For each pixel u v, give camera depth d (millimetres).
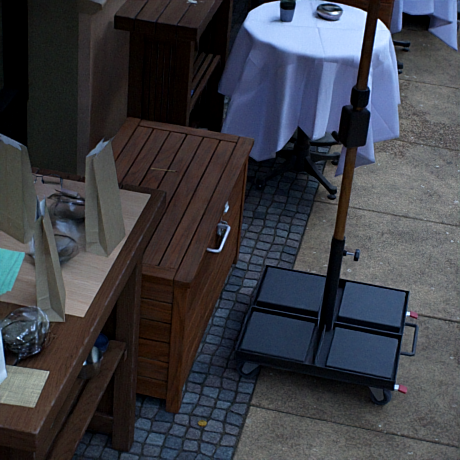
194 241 3949
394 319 4360
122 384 3736
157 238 3950
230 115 5084
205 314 4308
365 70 3778
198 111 5695
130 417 3804
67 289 3048
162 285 3799
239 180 4543
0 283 3039
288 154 5511
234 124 5109
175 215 4080
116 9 4817
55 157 4846
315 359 4134
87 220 3148
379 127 5202
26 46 4587
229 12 5376
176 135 4569
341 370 4086
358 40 5032
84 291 3047
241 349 4147
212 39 5485
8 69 4575
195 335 4166
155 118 4884
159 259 3846
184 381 4111
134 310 3574
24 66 4606
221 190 4243
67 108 4715
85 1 4447
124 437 3852
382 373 4089
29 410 2653
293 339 4210
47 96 4706
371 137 5009
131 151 4434
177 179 4288
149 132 4572
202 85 5207
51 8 4503
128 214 3376
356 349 4191
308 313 4378
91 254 3191
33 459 2765
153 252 3878
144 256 3854
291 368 4124
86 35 4533
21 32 4503
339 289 4564
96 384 3468
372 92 5124
